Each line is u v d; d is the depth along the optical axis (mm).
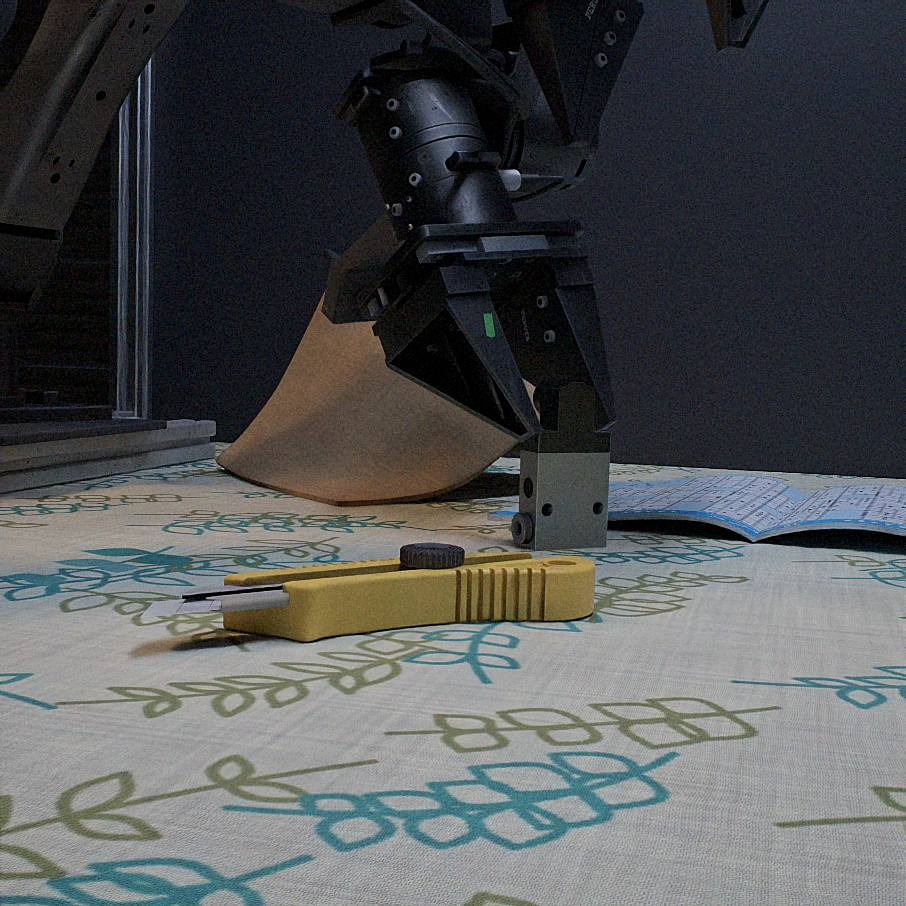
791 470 1022
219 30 1131
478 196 619
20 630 394
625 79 1036
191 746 286
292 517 671
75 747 283
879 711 332
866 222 993
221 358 1153
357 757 282
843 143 993
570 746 295
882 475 1003
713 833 244
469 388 605
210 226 1147
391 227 674
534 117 665
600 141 1045
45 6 4829
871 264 994
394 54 646
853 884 222
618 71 608
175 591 463
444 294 583
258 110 1126
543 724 311
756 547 614
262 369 1143
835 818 253
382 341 632
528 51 602
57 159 755
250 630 398
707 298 1031
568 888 217
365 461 801
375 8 620
